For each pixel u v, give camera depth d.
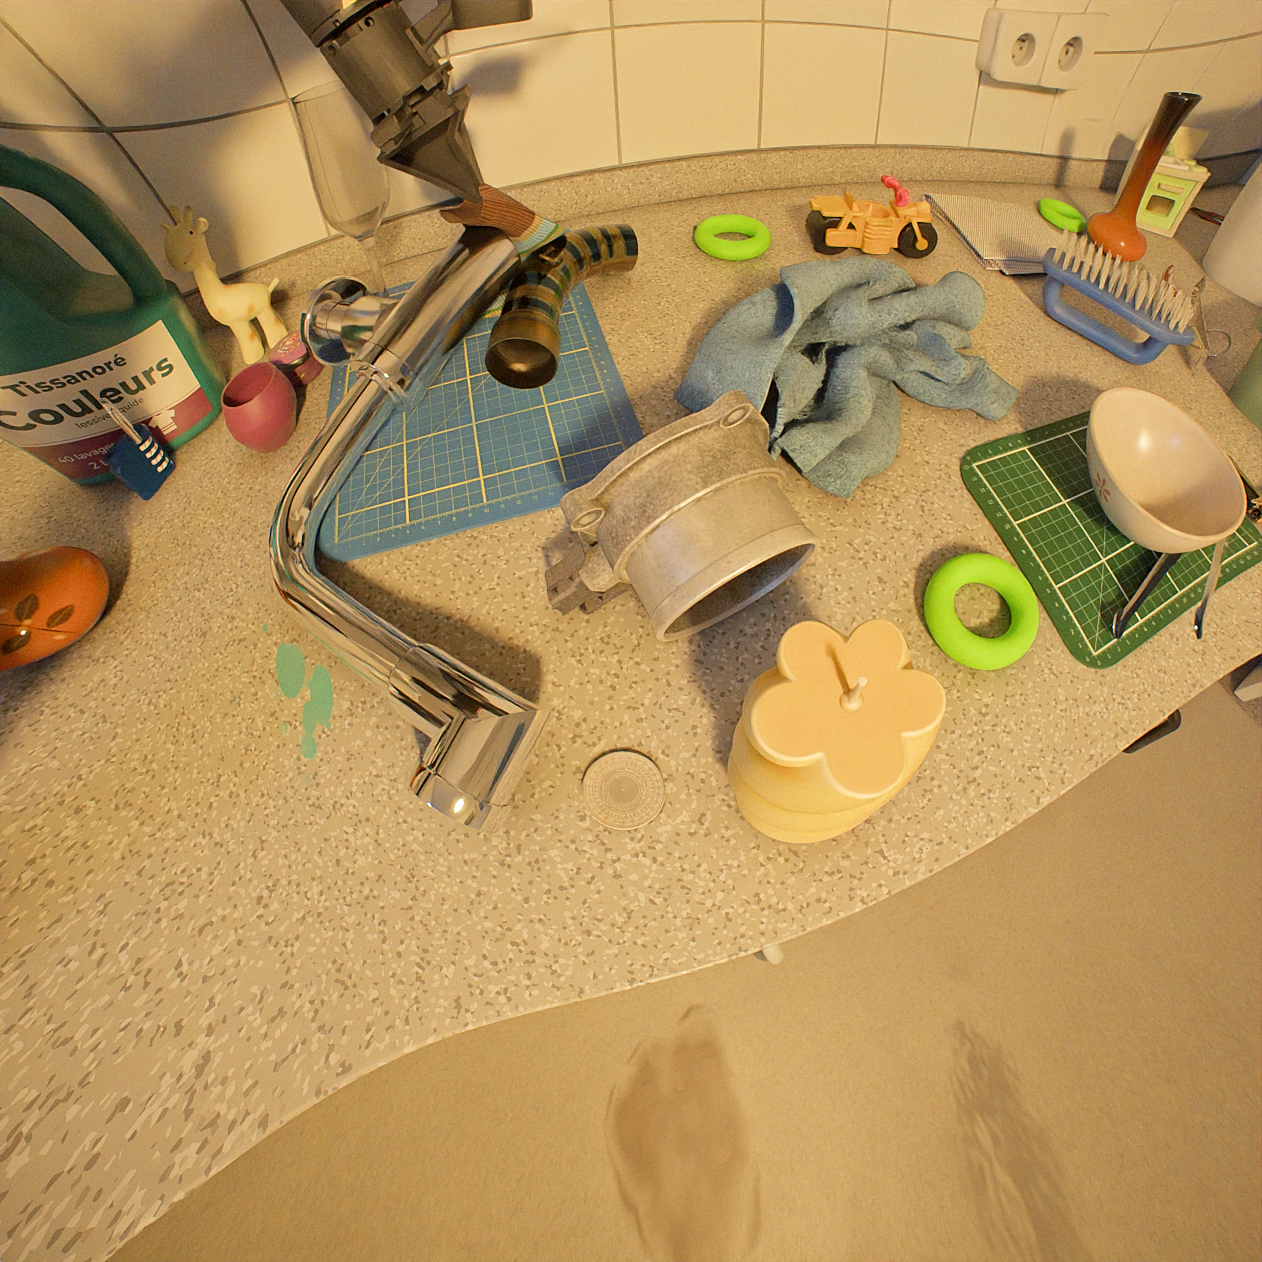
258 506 0.373
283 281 0.528
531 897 0.232
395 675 0.255
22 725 0.268
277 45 0.378
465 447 0.400
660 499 0.260
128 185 0.407
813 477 0.369
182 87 0.376
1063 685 0.288
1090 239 0.630
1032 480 0.378
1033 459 0.390
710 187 0.624
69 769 0.252
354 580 0.338
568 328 0.478
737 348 0.385
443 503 0.371
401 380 0.368
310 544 0.332
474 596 0.333
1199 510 0.319
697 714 0.292
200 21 0.356
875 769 0.178
